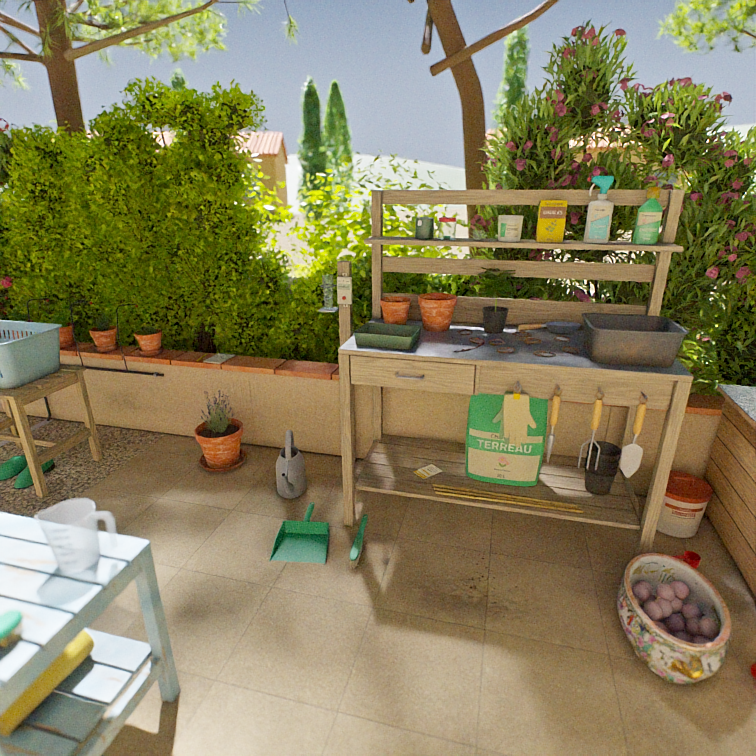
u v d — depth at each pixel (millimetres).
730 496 2037
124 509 2351
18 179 3432
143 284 3496
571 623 1732
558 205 1958
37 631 1032
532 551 2076
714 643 1440
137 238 3357
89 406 2673
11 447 2919
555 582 1913
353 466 2142
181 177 3066
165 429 3081
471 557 2043
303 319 3201
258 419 2878
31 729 1198
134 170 3211
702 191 2554
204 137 3138
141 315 3404
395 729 1392
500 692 1494
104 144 3158
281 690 1501
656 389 1712
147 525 2239
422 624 1728
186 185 3131
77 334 3621
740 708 1447
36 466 2393
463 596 1847
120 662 1368
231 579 1928
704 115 2468
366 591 1870
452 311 2146
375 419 2583
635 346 1712
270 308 3304
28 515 2309
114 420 3161
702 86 2450
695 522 2126
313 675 1547
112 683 1310
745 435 1961
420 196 2168
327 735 1377
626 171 2653
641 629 1540
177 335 3547
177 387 2943
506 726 1400
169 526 2232
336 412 2731
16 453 2852
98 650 1403
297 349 3342
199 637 1679
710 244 2459
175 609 1791
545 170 2540
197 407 2958
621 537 2160
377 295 2345
